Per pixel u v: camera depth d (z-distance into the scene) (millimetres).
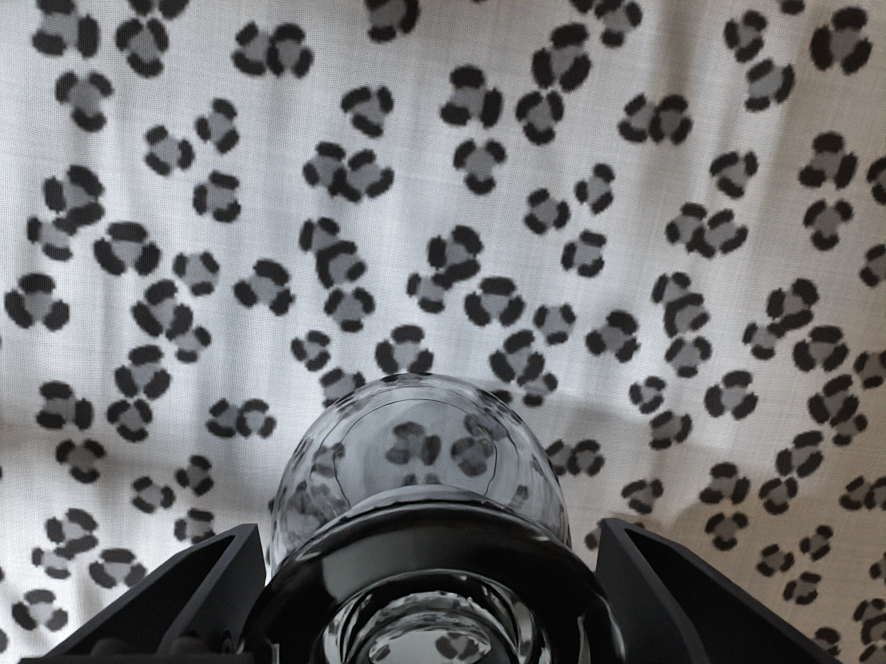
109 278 164
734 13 155
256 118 155
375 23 151
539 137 161
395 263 167
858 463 194
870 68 161
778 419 188
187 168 157
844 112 164
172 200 159
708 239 171
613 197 166
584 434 185
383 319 172
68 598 190
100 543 185
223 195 160
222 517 185
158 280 165
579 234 168
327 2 149
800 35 158
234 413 176
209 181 159
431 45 153
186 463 180
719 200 168
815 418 189
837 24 158
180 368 172
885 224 173
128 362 170
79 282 164
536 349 177
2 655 194
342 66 153
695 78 159
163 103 153
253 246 164
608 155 163
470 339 175
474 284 170
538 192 165
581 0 152
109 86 151
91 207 159
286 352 172
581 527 194
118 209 159
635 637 107
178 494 182
